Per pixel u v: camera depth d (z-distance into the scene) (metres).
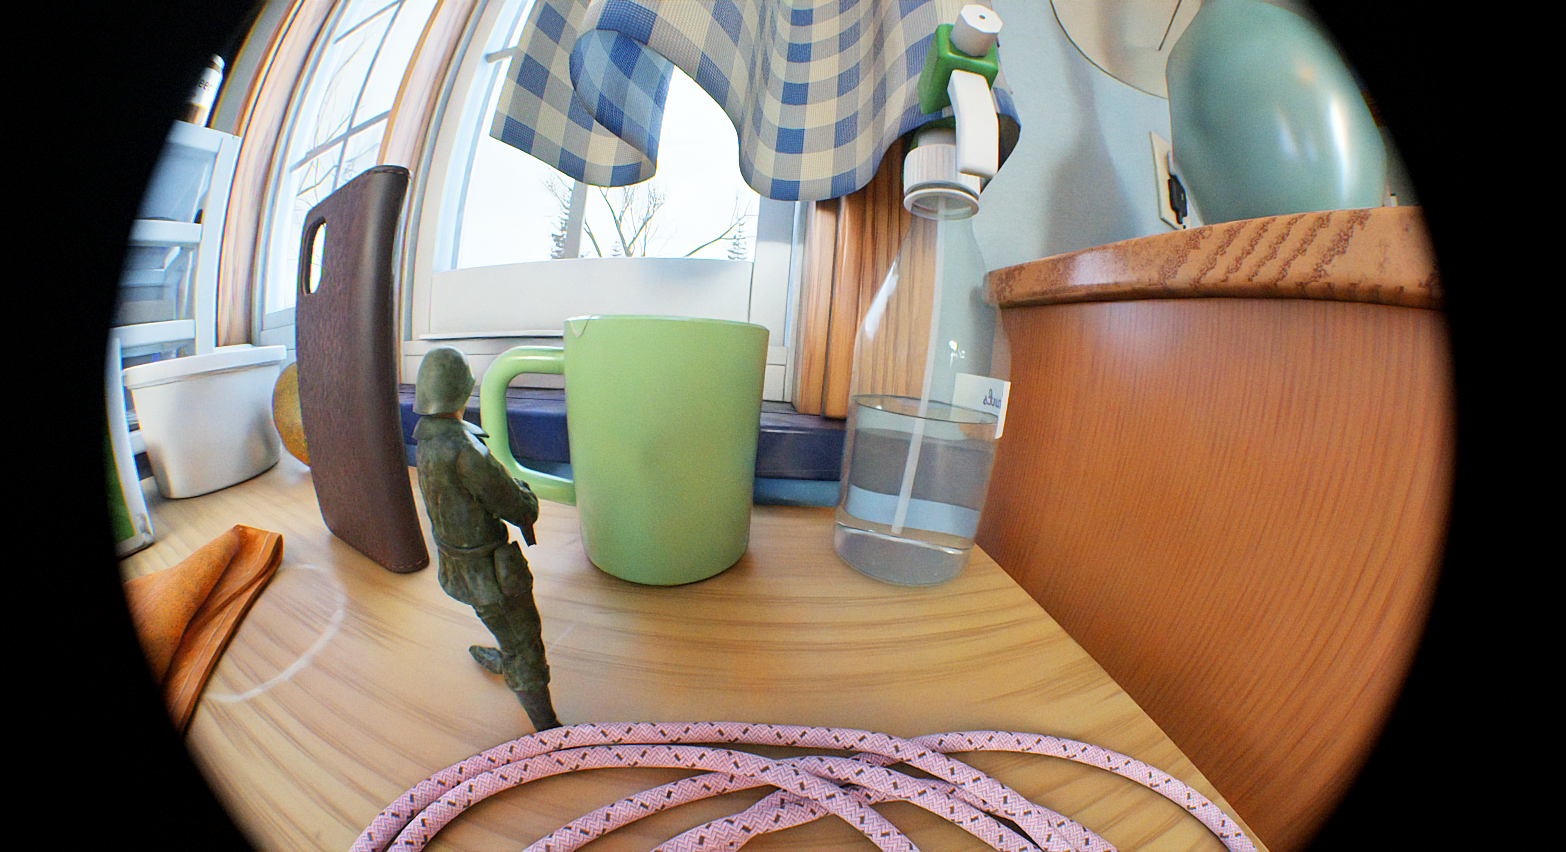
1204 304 0.083
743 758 0.058
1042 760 0.057
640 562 0.123
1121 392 0.131
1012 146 0.117
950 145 0.115
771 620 0.118
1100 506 0.139
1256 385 0.063
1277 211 0.056
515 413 0.199
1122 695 0.069
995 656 0.098
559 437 0.204
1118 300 0.130
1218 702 0.053
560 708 0.069
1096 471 0.145
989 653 0.099
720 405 0.121
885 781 0.053
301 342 0.077
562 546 0.144
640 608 0.115
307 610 0.055
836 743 0.065
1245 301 0.065
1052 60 0.200
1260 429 0.062
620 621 0.107
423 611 0.083
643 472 0.115
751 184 0.207
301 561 0.072
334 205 0.064
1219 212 0.092
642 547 0.122
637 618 0.110
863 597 0.133
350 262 0.069
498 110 0.111
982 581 0.142
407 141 0.193
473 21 0.183
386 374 0.086
